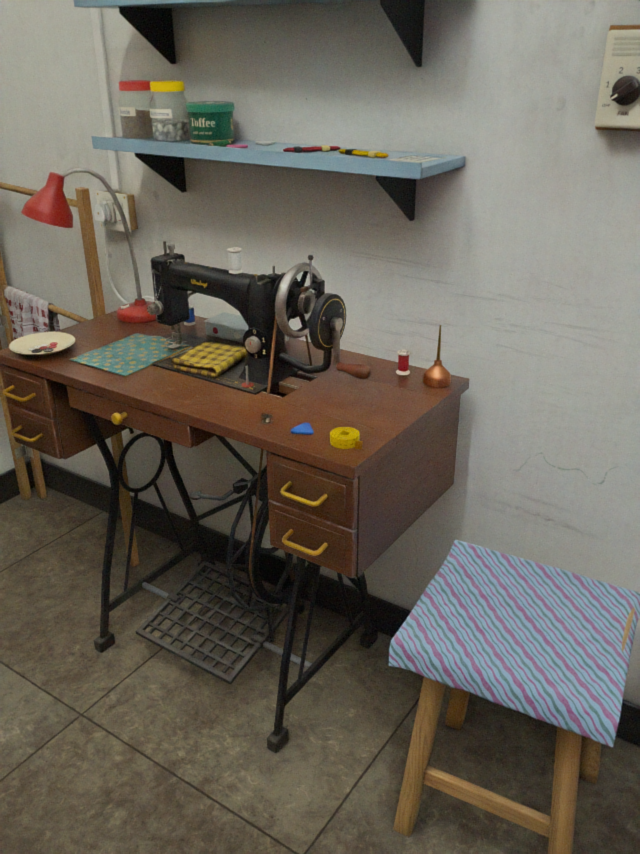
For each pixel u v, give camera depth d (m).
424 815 1.527
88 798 1.568
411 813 1.462
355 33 1.452
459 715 1.689
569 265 1.385
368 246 1.605
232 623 1.864
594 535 1.556
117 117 1.869
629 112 1.201
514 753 1.656
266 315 1.470
